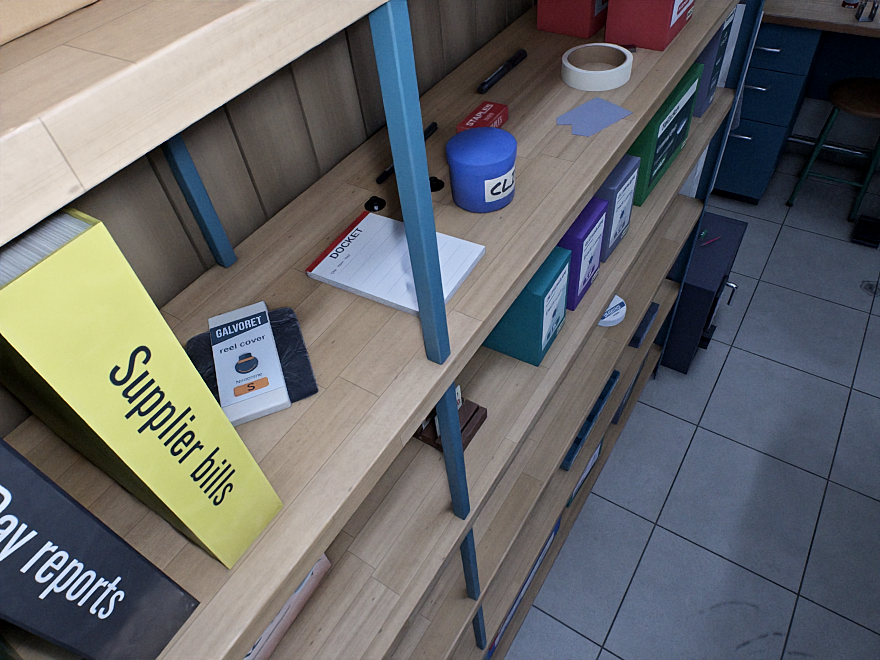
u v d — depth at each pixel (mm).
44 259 227
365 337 536
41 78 194
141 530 431
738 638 1556
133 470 302
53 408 324
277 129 646
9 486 248
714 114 1294
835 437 1909
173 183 563
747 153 2508
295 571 408
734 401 2037
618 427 1845
